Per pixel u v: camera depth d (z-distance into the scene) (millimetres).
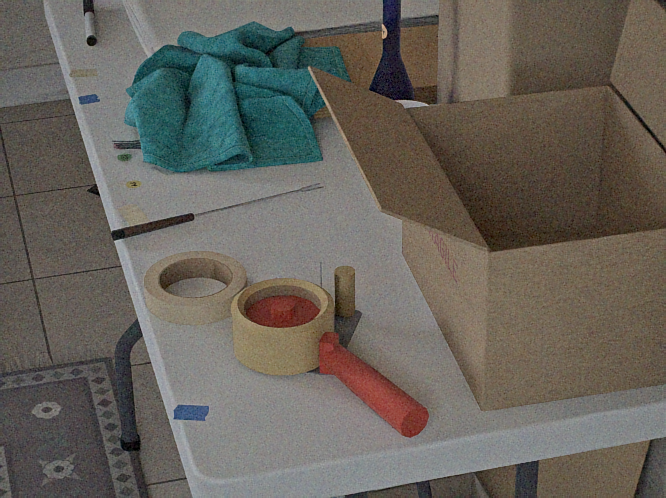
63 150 3679
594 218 1931
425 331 1770
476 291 1613
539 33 1883
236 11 2383
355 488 1614
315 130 2152
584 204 1918
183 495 2700
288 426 1637
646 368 1670
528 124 1847
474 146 1846
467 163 1855
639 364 1666
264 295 1753
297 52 2234
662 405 1663
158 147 2072
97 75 2293
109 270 3267
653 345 1657
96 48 2366
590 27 1895
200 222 1963
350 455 1598
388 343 1753
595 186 1909
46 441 2811
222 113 2096
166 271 1837
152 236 1938
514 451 1642
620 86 1819
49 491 2702
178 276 1854
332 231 1943
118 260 3297
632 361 1662
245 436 1624
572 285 1598
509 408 1657
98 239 3364
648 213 1775
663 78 1723
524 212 1905
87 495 2693
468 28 2010
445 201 1607
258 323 1714
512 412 1651
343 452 1602
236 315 1702
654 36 1745
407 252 1871
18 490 2705
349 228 1948
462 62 2051
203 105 2130
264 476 1579
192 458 1598
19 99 3855
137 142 2120
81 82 2276
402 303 1815
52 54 3833
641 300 1625
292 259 1893
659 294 1626
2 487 2712
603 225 1912
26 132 3752
